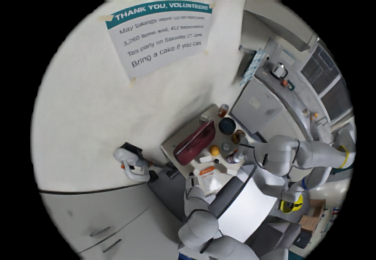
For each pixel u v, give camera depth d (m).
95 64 0.078
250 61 0.423
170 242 0.505
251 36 0.255
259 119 1.110
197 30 0.158
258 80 0.766
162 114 0.418
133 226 0.400
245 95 1.055
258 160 0.257
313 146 0.096
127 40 0.090
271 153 0.180
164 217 0.826
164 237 0.524
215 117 0.711
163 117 0.442
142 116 0.332
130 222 0.412
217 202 0.941
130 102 0.243
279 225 0.597
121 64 0.132
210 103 0.713
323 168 0.093
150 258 0.221
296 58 0.361
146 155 0.610
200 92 0.491
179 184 1.231
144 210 0.669
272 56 0.665
